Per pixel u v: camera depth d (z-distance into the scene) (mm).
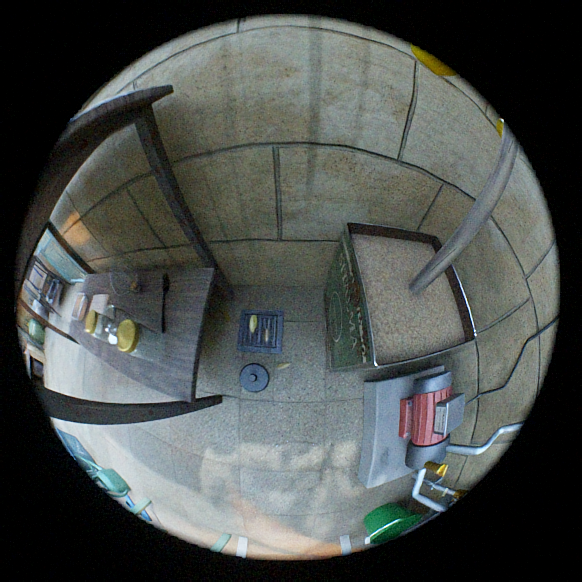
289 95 158
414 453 214
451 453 173
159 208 361
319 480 333
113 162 183
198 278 473
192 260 583
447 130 123
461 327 284
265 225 445
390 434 337
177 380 330
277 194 359
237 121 201
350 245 369
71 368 397
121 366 323
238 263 601
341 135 223
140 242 471
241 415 481
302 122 208
